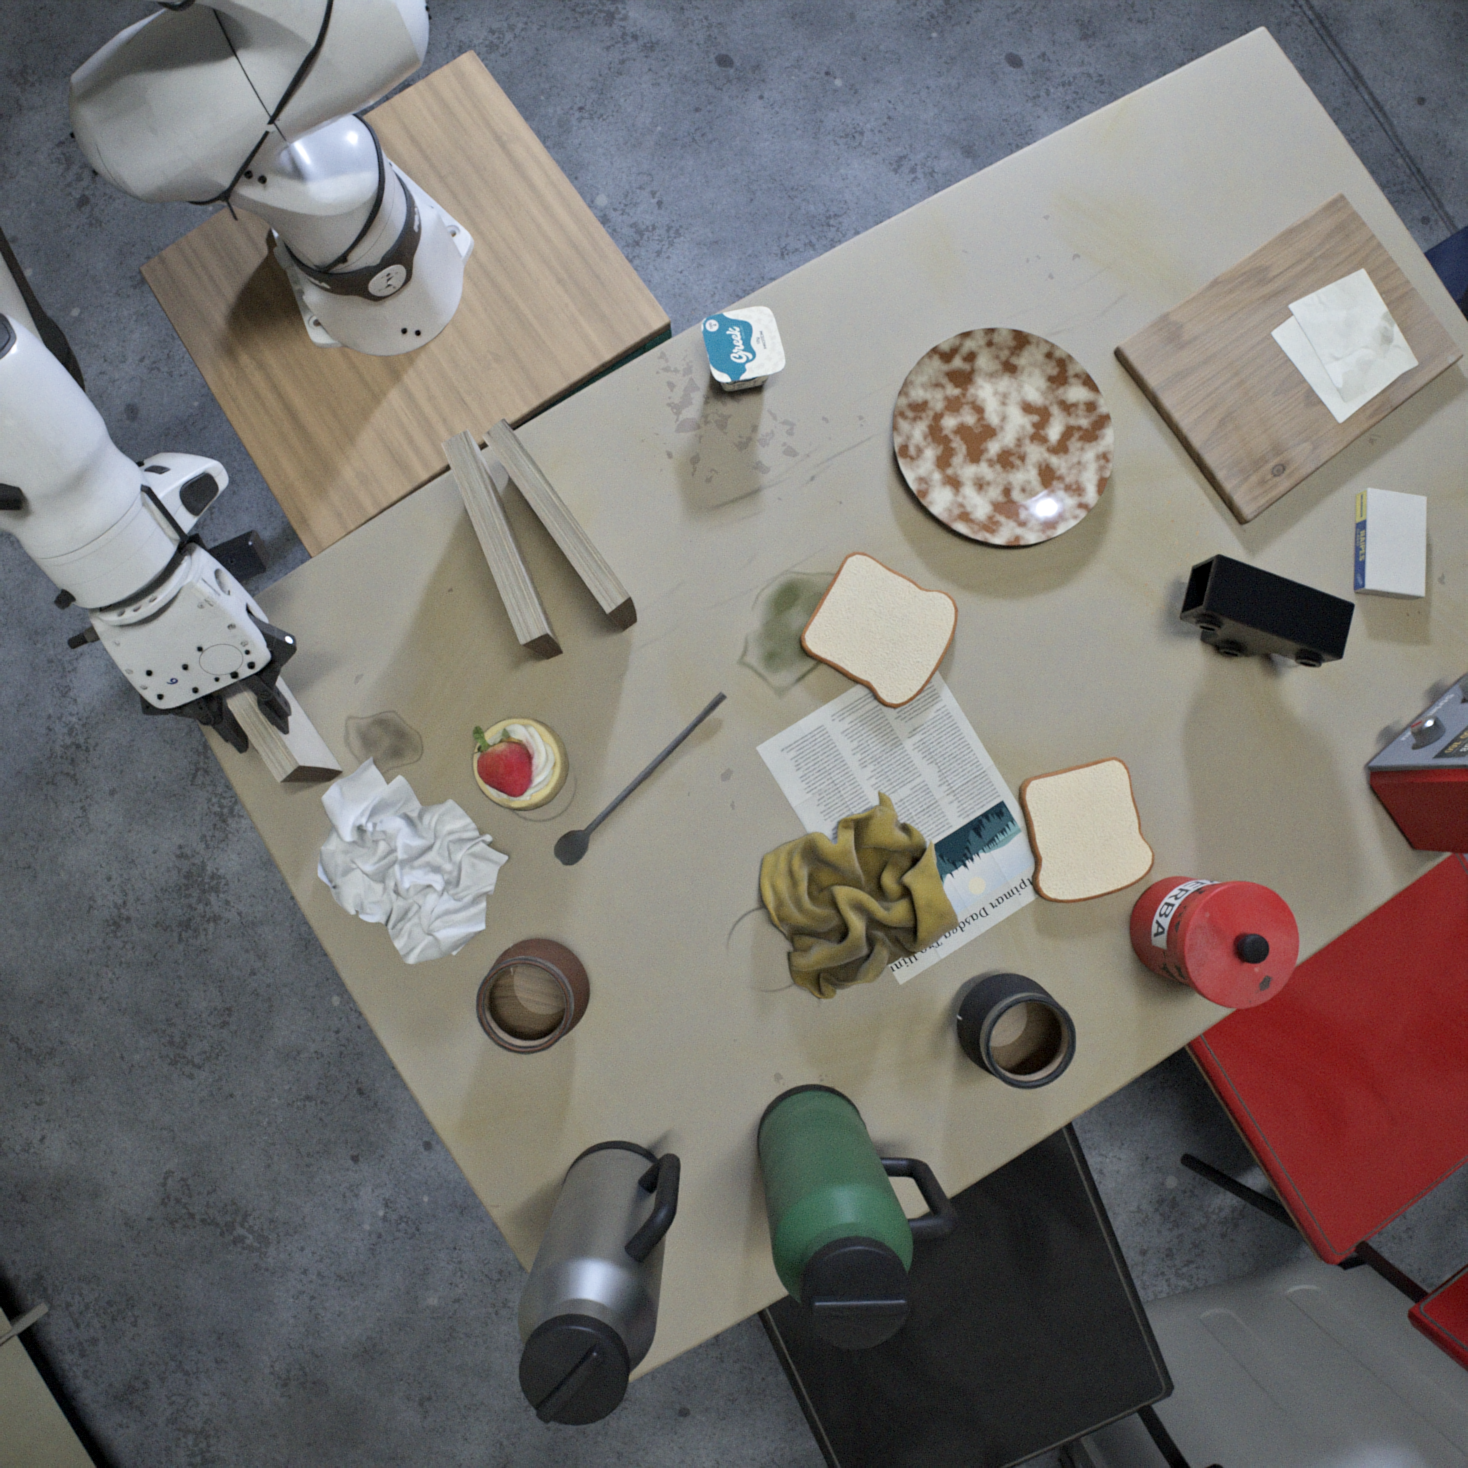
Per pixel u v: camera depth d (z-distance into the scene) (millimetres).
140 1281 1591
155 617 656
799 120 1661
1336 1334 1376
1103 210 901
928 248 899
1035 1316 1120
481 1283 1593
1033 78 1665
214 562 682
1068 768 870
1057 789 868
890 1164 784
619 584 780
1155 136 904
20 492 537
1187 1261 1594
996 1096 872
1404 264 900
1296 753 883
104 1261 1592
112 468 583
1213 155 903
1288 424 878
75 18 1671
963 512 877
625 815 881
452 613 887
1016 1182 1126
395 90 1664
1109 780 869
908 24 1669
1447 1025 1132
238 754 882
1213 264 899
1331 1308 1441
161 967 1610
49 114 1664
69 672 1627
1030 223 900
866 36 1668
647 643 886
